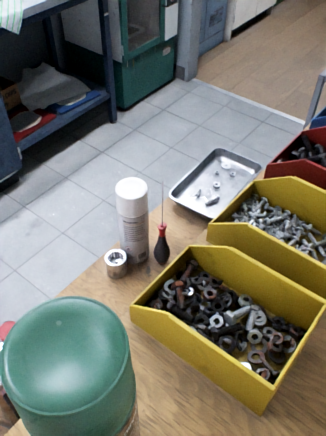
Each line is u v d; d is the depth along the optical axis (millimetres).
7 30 1921
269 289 420
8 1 1917
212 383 395
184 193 1085
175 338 392
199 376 399
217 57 3475
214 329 412
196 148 2656
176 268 467
